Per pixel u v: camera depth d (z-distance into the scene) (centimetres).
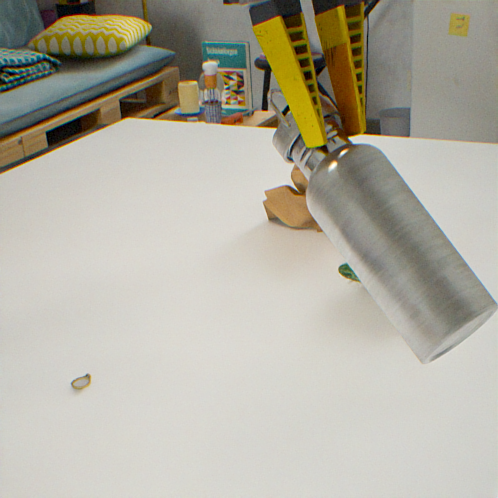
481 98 393.3
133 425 99.7
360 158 76.3
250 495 88.3
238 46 349.5
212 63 327.2
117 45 404.9
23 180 173.8
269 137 190.8
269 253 138.5
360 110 78.4
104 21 415.2
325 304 122.9
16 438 98.6
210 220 151.4
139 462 93.8
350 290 126.2
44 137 366.6
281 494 88.2
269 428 98.0
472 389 102.9
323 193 77.1
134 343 115.9
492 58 384.2
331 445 94.8
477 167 168.3
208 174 171.9
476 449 93.0
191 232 147.3
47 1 483.1
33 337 118.5
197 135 194.4
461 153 175.8
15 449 96.8
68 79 387.5
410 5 437.8
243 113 355.8
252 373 108.1
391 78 457.0
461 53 387.6
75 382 108.2
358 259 77.3
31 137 359.7
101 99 398.8
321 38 78.2
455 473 89.8
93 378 108.8
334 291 126.2
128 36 410.8
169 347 114.5
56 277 134.5
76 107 388.8
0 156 346.0
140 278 132.8
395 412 99.6
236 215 152.9
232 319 120.3
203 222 150.8
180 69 494.4
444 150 177.9
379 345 112.5
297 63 73.4
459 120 400.9
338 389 104.2
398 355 110.2
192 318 121.1
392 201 75.9
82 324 121.1
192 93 361.8
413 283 75.2
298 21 73.6
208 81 329.6
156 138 193.9
